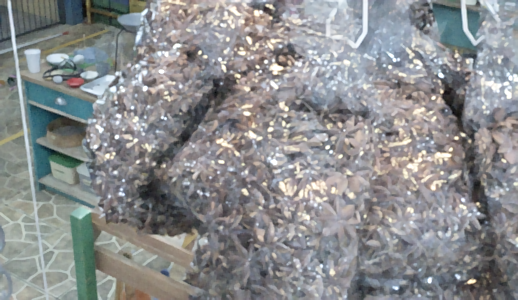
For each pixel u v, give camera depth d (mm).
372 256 364
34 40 6751
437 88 426
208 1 497
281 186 350
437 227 366
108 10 7569
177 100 419
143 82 434
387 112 396
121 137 430
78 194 4080
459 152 384
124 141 432
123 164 439
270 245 341
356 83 416
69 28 7161
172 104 421
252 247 346
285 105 387
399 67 441
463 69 468
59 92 3755
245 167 374
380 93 407
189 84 423
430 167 372
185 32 489
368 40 463
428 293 388
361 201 351
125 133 433
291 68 432
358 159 348
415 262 368
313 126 367
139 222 484
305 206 346
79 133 4196
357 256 363
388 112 395
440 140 388
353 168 349
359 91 410
